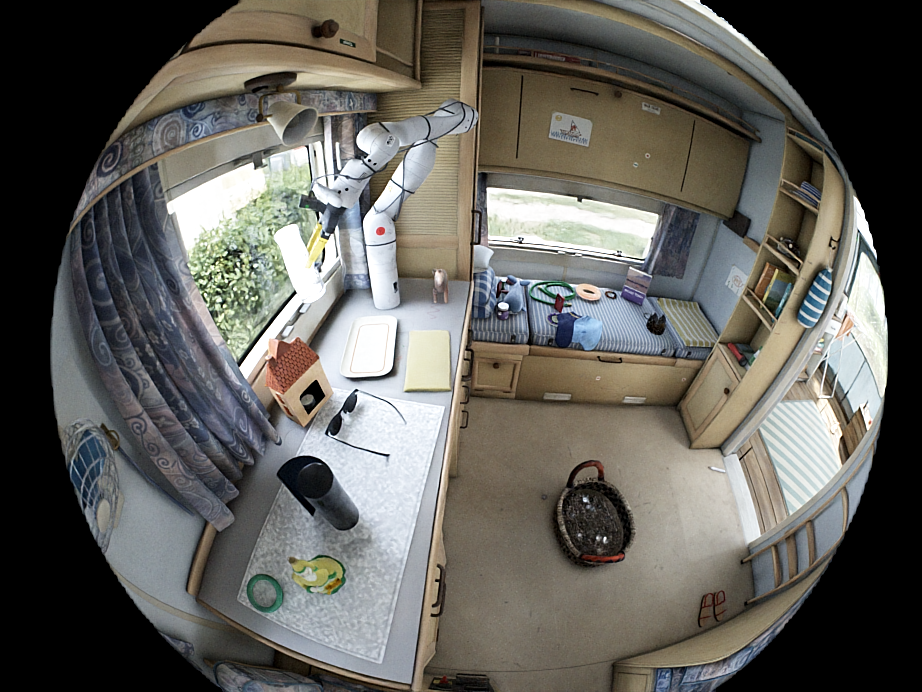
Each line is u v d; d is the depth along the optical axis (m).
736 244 1.443
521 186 1.657
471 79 0.760
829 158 0.349
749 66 0.372
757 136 0.948
